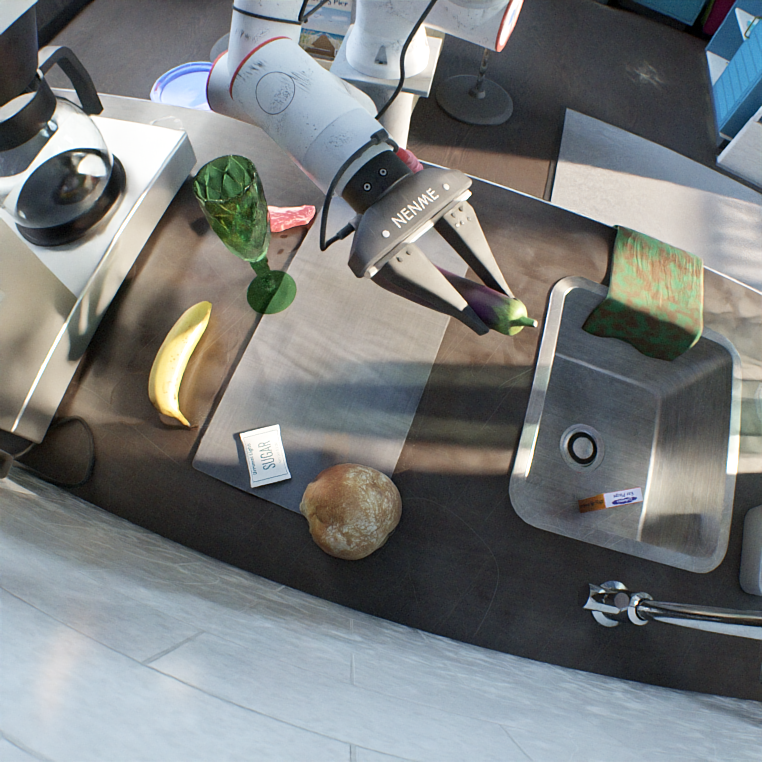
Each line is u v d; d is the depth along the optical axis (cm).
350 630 35.8
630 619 43.7
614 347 73.3
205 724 11.6
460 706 22.2
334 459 54.0
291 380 56.6
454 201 42.9
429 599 50.1
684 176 192.7
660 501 69.4
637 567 52.1
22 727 7.6
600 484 74.0
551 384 78.9
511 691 29.0
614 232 67.2
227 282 60.5
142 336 57.5
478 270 43.3
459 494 53.9
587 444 75.6
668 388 76.6
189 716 11.7
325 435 54.8
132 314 58.4
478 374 58.5
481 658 40.6
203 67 161.6
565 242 65.8
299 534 51.5
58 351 49.7
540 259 64.5
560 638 49.2
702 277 65.2
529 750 17.3
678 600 51.0
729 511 54.6
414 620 49.3
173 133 59.1
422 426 56.1
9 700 8.2
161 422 54.3
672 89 216.3
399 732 16.1
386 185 38.7
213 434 54.0
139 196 55.4
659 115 207.0
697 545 56.9
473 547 52.1
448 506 53.4
